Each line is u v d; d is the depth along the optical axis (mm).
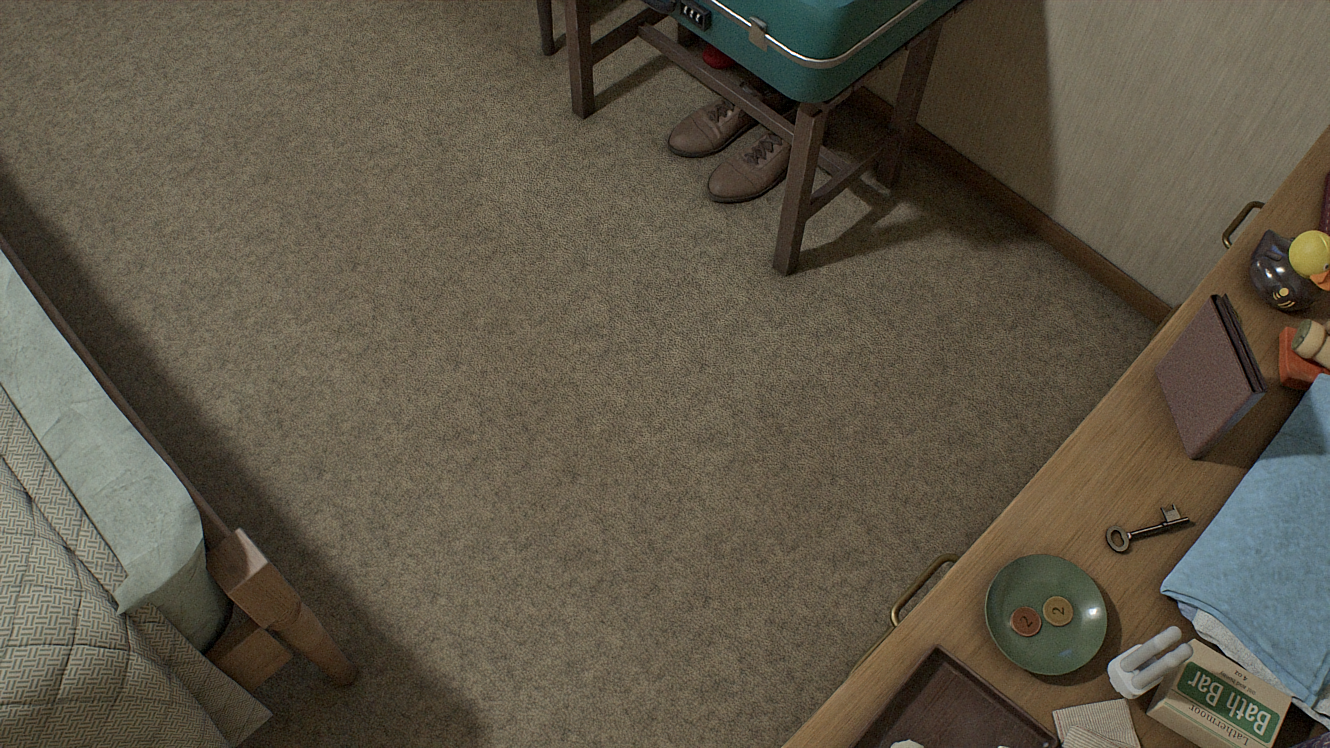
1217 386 864
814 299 2013
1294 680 787
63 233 2071
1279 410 947
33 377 1231
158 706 1152
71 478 1166
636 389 1916
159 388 1902
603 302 2003
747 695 1657
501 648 1688
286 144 2183
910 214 2113
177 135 2197
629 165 2161
